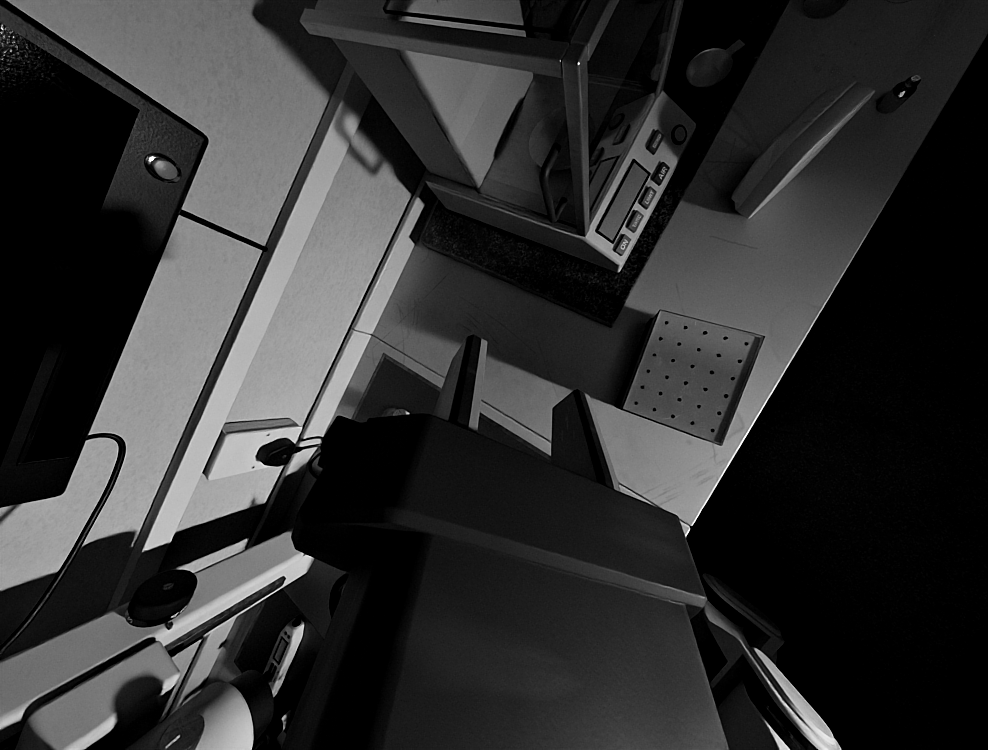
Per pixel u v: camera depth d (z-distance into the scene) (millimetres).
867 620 944
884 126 360
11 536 297
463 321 513
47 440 231
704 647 746
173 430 375
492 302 500
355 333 533
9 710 229
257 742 505
